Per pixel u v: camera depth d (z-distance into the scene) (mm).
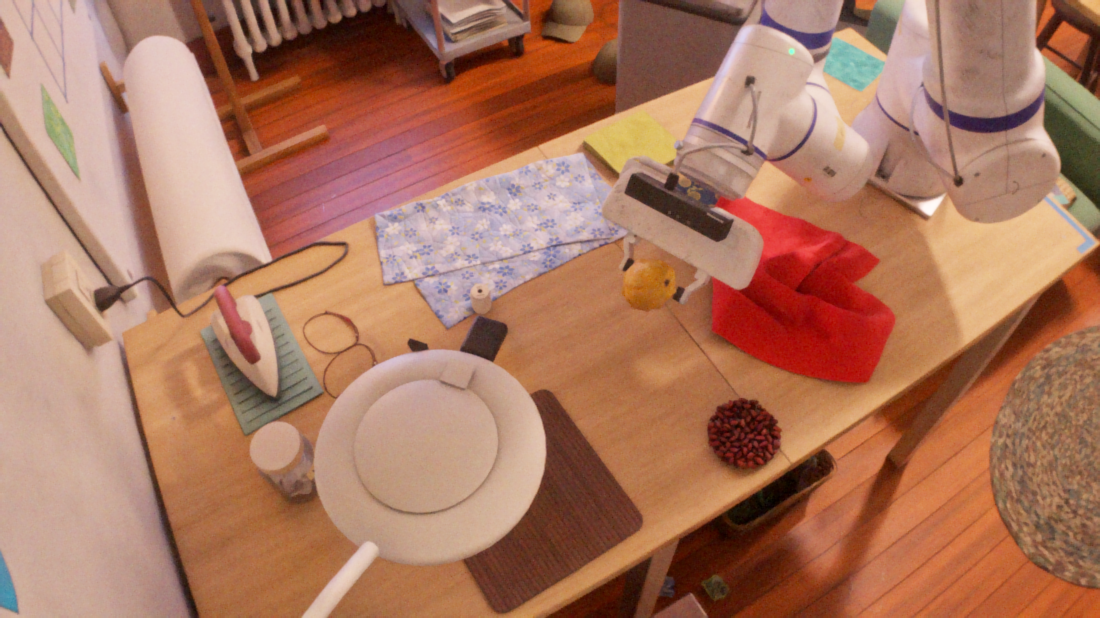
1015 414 1859
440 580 841
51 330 792
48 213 943
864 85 1322
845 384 971
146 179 1509
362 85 2700
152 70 1662
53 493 617
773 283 1002
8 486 534
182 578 858
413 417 601
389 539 555
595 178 1192
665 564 1089
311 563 852
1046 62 1802
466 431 593
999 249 1096
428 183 2394
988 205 918
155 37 1758
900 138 1096
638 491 898
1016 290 1050
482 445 589
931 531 1698
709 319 1036
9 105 830
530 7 2953
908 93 1007
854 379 963
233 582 837
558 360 1005
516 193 1175
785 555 1688
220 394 986
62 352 800
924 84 872
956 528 1697
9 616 443
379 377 634
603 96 2615
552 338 1025
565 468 913
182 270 1320
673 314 1044
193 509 890
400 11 2813
